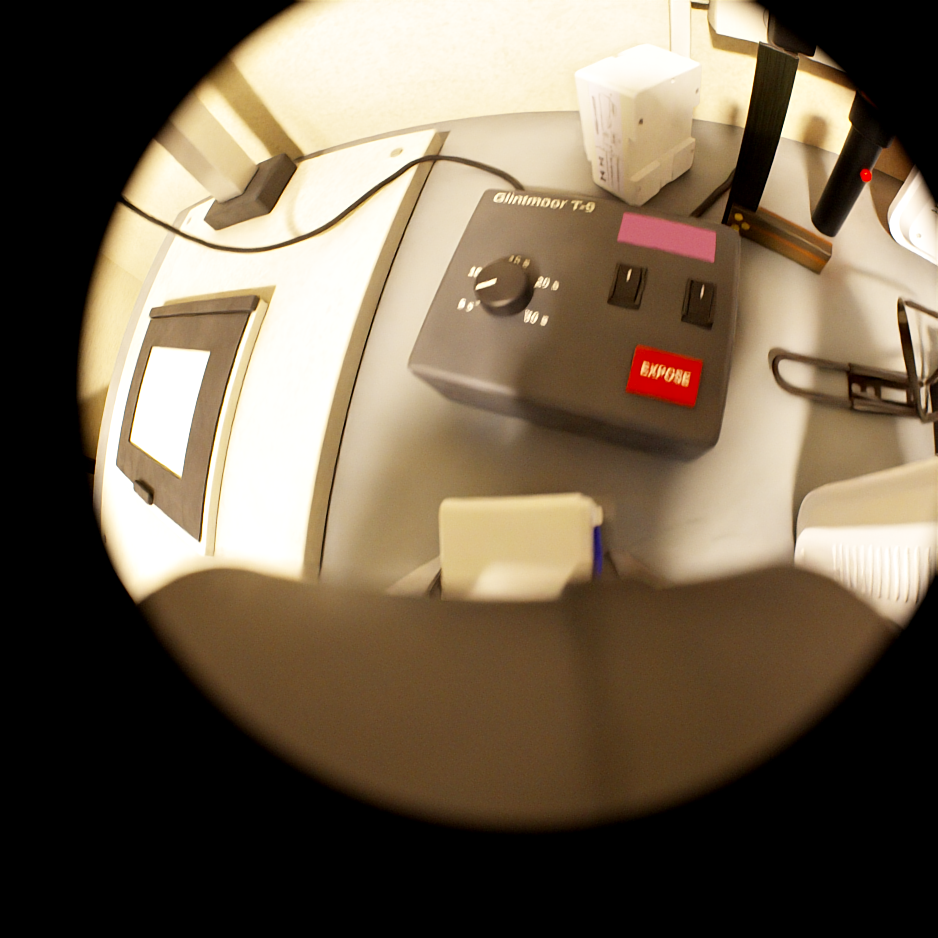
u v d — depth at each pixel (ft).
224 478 0.784
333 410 0.788
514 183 0.926
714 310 0.557
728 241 0.593
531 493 0.717
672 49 0.689
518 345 0.607
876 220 0.724
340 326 0.827
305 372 0.812
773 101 0.436
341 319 0.833
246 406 0.828
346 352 0.813
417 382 0.827
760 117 0.486
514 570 0.366
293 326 0.863
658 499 0.670
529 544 0.372
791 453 0.637
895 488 0.295
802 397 0.650
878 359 0.637
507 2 0.657
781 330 0.708
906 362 0.404
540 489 0.716
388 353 0.864
